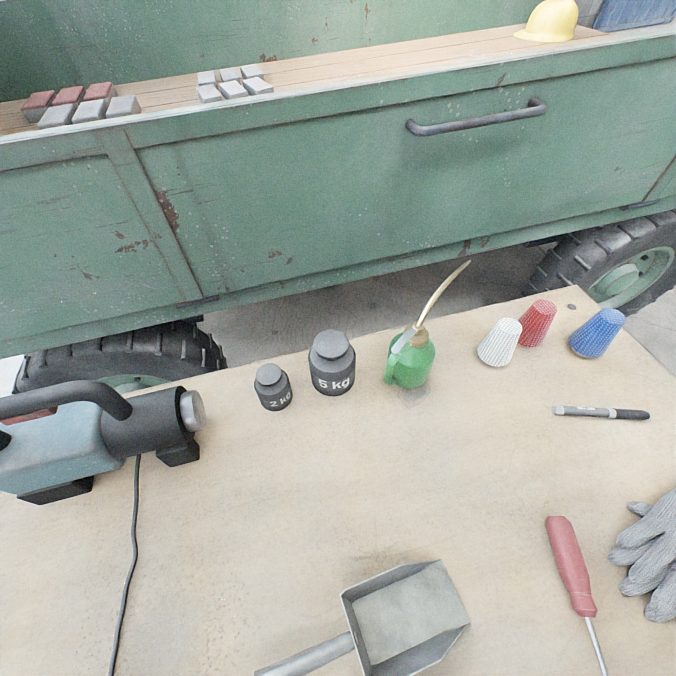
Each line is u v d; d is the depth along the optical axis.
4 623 0.436
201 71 1.807
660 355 1.572
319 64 1.756
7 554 0.484
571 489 0.490
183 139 0.525
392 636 0.404
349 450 0.545
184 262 0.688
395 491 0.503
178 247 0.660
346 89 0.527
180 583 0.451
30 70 1.647
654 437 0.527
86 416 0.464
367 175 0.650
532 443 0.533
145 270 0.688
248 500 0.508
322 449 0.548
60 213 0.567
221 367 1.245
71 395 0.396
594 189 0.820
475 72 0.554
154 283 0.717
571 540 0.425
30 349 0.807
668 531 0.433
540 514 0.473
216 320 1.881
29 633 0.429
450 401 0.585
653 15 4.729
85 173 0.532
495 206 0.785
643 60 0.606
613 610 0.407
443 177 0.694
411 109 0.579
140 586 0.451
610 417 0.544
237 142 0.552
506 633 0.401
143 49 1.688
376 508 0.491
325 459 0.538
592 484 0.492
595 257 1.224
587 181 0.796
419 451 0.537
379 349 0.661
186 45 1.716
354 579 0.441
